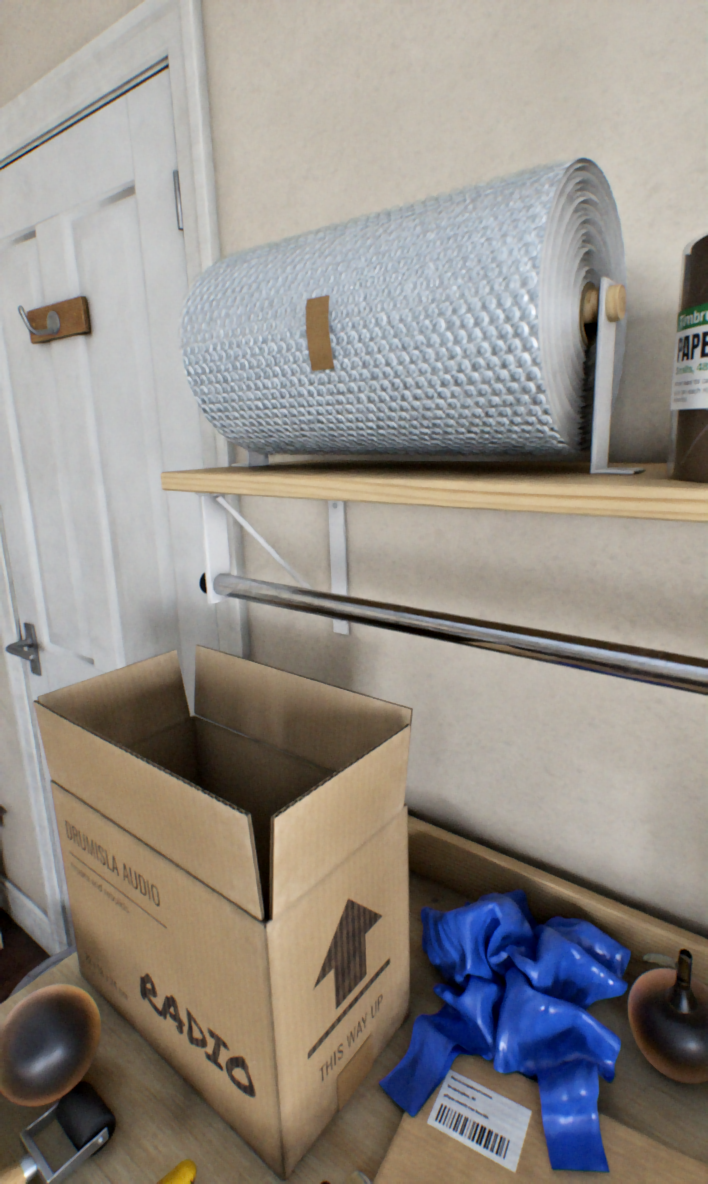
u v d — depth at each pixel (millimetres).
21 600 1472
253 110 777
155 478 1066
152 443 1052
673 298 541
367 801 502
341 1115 527
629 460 588
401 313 443
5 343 1299
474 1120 516
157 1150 505
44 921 1761
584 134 558
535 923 695
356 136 697
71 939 1703
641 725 631
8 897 1911
